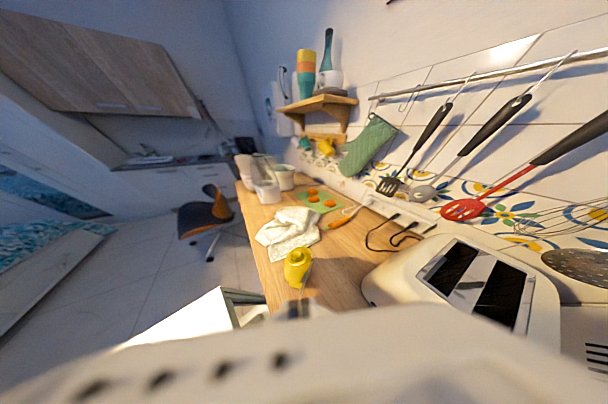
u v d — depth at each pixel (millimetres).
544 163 199
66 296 851
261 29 781
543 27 189
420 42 291
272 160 1938
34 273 828
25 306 754
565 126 200
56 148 953
